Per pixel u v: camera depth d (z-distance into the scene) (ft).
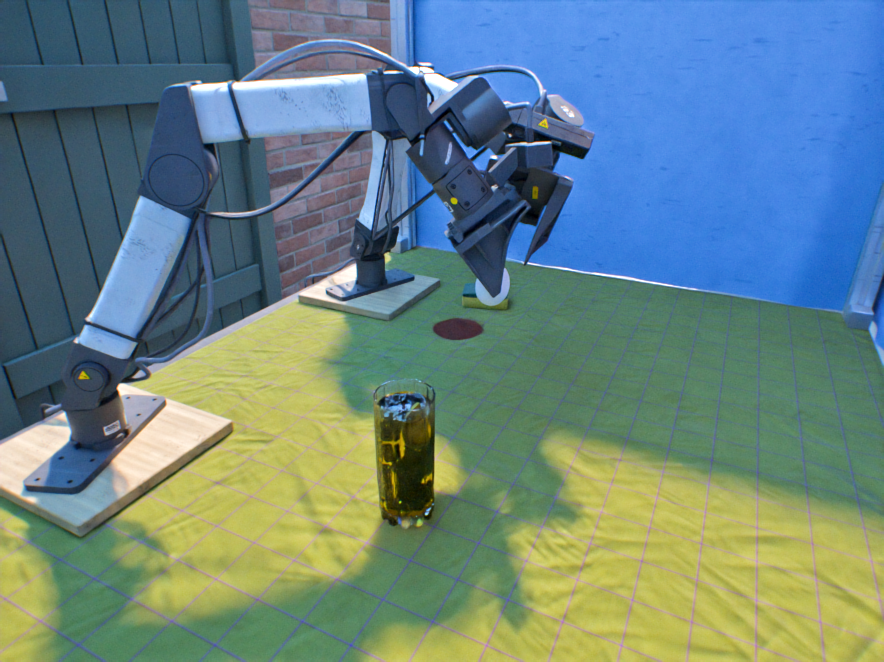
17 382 5.387
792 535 2.124
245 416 2.793
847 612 1.830
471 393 3.001
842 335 3.672
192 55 6.428
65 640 1.720
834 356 3.411
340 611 1.818
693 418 2.810
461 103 2.184
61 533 2.103
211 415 2.697
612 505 2.259
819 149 3.719
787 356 3.406
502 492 2.321
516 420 2.782
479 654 1.691
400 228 5.172
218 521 2.163
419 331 3.672
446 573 1.955
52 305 5.605
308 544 2.066
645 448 2.591
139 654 1.682
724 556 2.032
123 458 2.405
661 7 3.833
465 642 1.725
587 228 4.577
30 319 5.450
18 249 5.240
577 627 1.774
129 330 2.249
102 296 2.191
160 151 1.962
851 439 2.666
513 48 4.352
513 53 4.365
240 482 2.362
